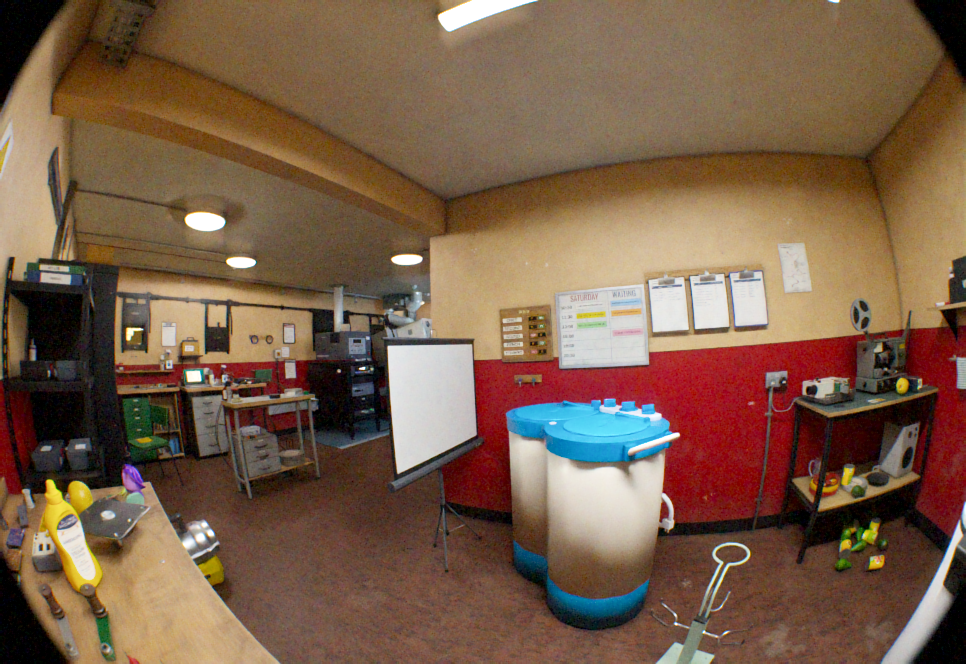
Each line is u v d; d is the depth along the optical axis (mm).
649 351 1814
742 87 975
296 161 1250
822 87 716
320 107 1196
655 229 1803
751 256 1542
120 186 1089
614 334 1892
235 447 2340
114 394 924
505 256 2221
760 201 1497
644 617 1023
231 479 2544
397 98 1245
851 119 794
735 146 1481
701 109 1227
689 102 1196
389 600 1281
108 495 389
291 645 810
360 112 1299
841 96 689
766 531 1344
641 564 1045
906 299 904
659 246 1794
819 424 1293
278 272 3934
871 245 1101
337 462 3488
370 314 6611
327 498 2489
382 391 6727
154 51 445
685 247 1725
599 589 1026
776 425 1438
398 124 1446
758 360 1518
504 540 1920
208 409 3093
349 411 4508
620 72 1082
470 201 2351
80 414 697
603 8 745
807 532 941
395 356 1550
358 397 4731
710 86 1042
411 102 1288
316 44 817
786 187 1403
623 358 1868
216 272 3445
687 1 613
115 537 226
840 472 1130
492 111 1408
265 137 1079
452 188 2242
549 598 1214
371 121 1386
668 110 1294
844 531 846
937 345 588
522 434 1504
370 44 889
